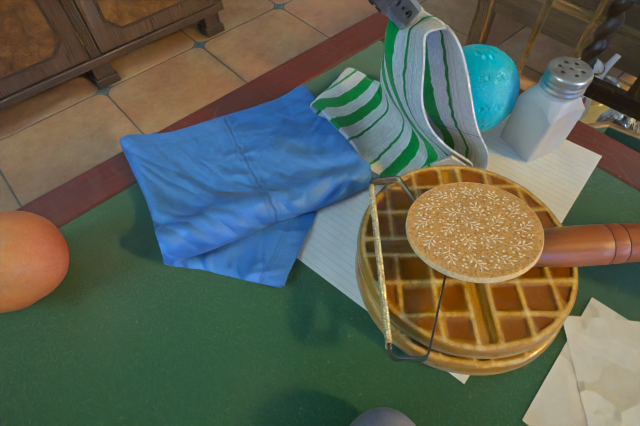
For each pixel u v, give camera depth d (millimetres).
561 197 406
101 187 423
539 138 402
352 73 501
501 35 1805
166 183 412
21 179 1383
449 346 290
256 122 469
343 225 392
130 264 373
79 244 386
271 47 1782
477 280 279
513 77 396
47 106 1589
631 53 1307
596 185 415
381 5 253
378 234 323
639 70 1317
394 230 344
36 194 1346
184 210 387
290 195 374
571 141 449
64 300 354
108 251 381
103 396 310
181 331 337
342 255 373
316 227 391
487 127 420
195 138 457
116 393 311
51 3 1345
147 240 387
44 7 1339
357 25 582
